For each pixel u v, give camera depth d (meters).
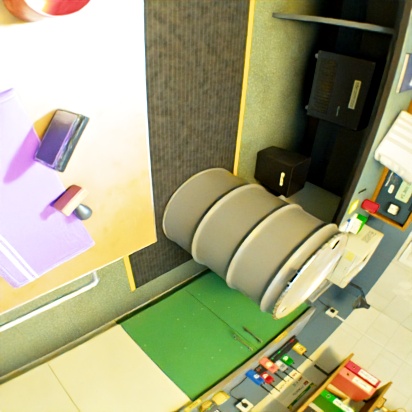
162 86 1.338
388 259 2.310
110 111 0.463
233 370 1.762
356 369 1.871
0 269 0.473
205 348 1.895
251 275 1.450
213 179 1.785
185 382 1.688
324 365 2.153
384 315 2.530
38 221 0.481
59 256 0.548
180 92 1.422
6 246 0.461
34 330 1.637
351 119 1.774
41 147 0.399
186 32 1.241
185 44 1.277
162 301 2.210
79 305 1.789
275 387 1.911
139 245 0.689
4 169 0.396
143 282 2.097
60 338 1.836
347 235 1.530
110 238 0.617
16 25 0.301
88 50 0.382
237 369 1.743
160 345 1.903
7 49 0.312
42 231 0.496
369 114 1.792
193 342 1.931
